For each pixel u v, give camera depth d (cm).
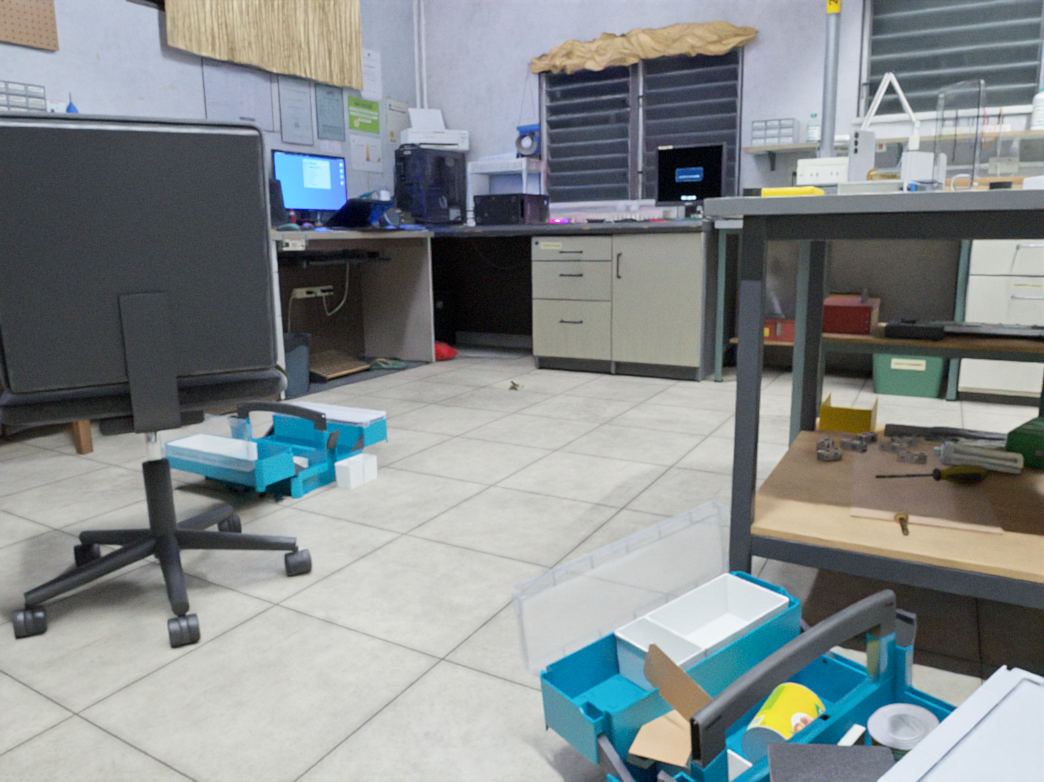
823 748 75.7
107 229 111.8
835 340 183.9
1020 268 282.2
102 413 122.1
